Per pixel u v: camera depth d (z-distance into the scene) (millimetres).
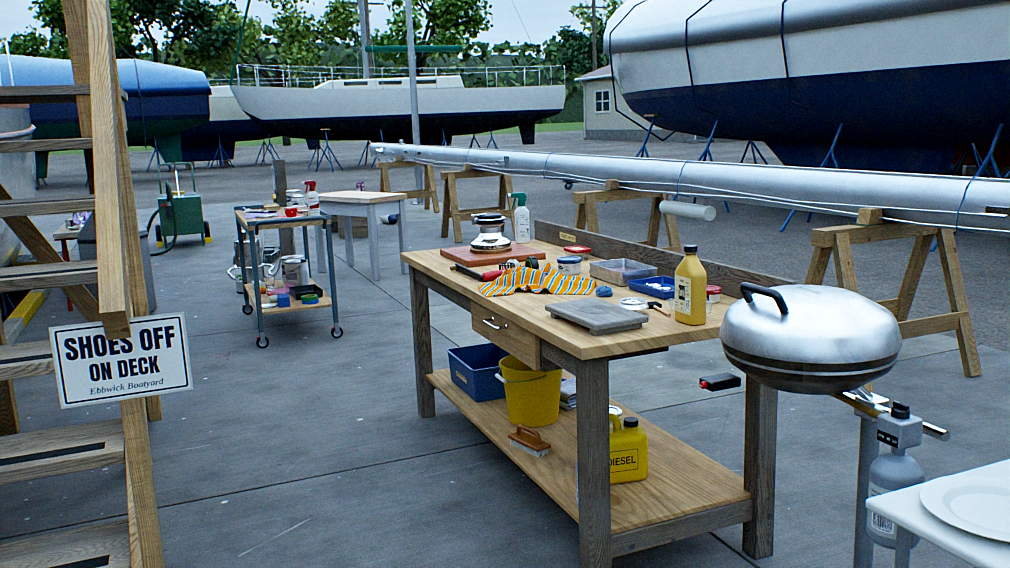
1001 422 3576
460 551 2683
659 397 4054
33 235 3848
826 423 3641
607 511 2304
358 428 3797
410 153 11876
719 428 3631
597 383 2217
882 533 1581
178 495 3174
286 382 4518
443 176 9385
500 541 2737
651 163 6005
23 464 2036
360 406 4091
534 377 3081
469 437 3639
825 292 1740
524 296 2782
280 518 2956
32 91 2991
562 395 3320
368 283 7205
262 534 2845
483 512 2942
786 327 1634
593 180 6842
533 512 2928
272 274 7688
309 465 3406
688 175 5550
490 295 2792
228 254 9163
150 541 1741
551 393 3130
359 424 3847
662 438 2996
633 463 2626
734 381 1785
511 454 2906
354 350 5101
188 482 3288
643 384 4256
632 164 6233
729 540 2687
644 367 4538
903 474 1546
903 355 4573
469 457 3424
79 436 2209
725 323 1778
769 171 4831
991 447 3324
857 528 1947
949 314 4144
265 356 5045
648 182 5986
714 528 2496
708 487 2594
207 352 5186
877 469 1578
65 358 1615
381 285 7095
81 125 3079
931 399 3884
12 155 5891
